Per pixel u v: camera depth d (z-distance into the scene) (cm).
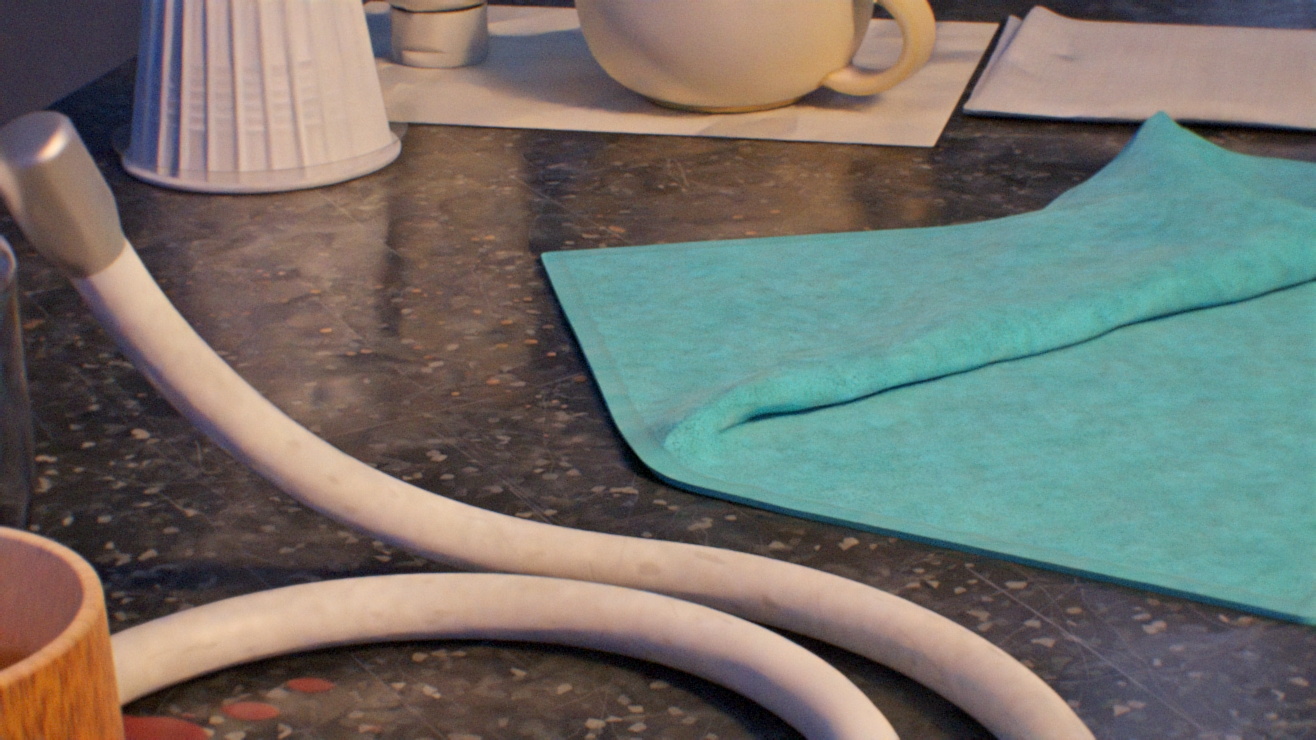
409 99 111.1
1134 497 70.2
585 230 93.9
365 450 74.8
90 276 59.3
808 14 104.7
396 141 104.2
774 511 70.2
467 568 65.0
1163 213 89.1
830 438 74.3
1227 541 67.5
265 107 98.6
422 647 63.1
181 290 88.4
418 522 64.3
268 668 62.2
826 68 106.9
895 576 66.4
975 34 120.4
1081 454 73.1
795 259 89.5
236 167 98.9
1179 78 110.8
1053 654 62.2
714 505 70.8
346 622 62.3
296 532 69.6
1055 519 69.0
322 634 62.3
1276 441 73.7
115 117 109.5
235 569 67.5
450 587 62.8
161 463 74.2
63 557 38.4
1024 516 69.2
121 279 59.6
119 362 81.9
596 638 62.0
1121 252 87.0
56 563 38.5
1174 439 74.0
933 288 84.9
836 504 70.1
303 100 99.1
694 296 86.0
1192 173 93.2
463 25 115.6
